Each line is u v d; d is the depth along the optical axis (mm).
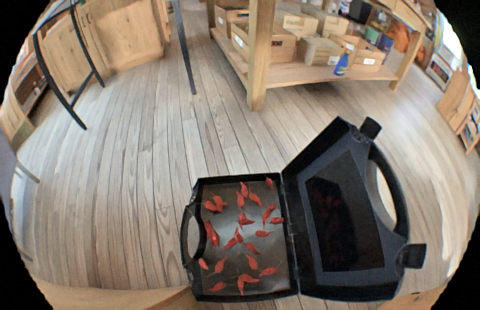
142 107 918
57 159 694
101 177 645
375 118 889
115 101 977
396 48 2420
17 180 532
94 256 438
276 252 501
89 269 399
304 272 413
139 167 682
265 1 426
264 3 432
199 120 842
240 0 3264
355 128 322
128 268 441
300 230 491
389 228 201
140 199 599
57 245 408
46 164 667
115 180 641
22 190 503
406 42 2101
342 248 350
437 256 341
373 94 1054
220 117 853
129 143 760
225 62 1213
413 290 296
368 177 273
